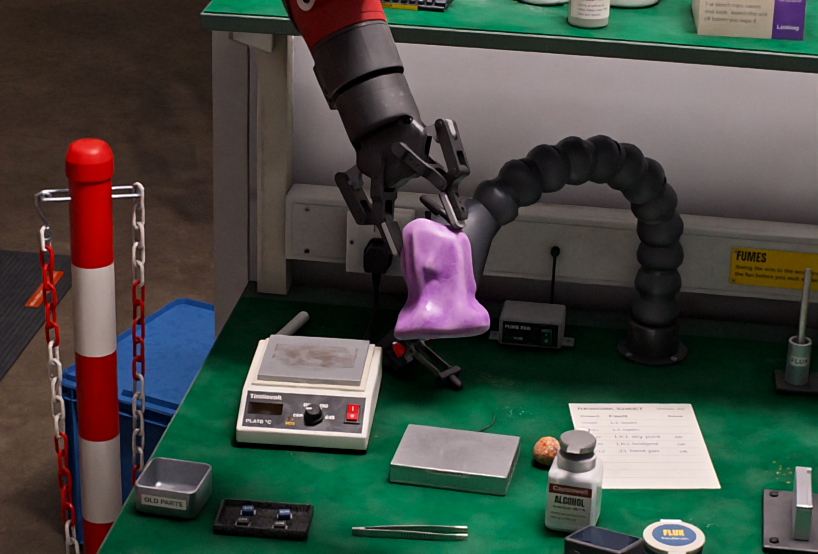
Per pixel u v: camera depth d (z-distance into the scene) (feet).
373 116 6.839
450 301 6.754
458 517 7.529
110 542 7.307
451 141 6.800
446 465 7.720
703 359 8.781
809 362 8.497
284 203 9.139
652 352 8.729
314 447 7.993
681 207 9.084
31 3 22.402
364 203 7.029
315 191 9.135
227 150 9.318
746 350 8.871
